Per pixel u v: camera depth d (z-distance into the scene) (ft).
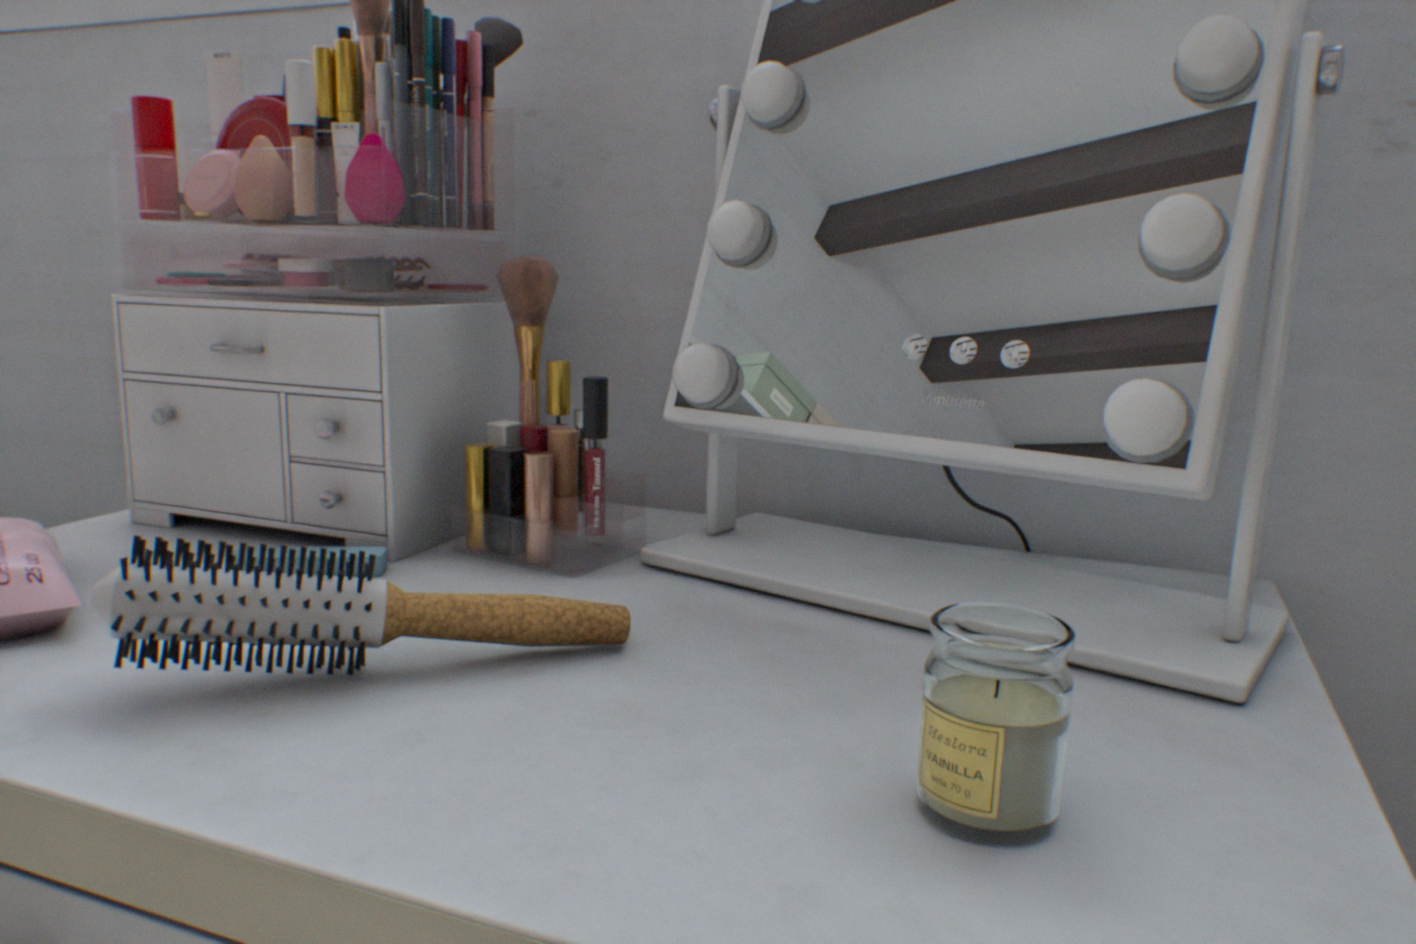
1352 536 2.364
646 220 2.856
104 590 1.518
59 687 1.604
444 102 2.382
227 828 1.223
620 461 3.017
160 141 2.422
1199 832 1.271
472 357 2.509
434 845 1.200
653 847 1.208
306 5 3.117
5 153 3.702
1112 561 2.566
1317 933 1.079
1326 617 2.413
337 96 2.433
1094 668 1.767
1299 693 1.707
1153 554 2.528
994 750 1.200
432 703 1.583
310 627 1.605
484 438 2.591
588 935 1.047
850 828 1.260
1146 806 1.330
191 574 1.541
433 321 2.353
